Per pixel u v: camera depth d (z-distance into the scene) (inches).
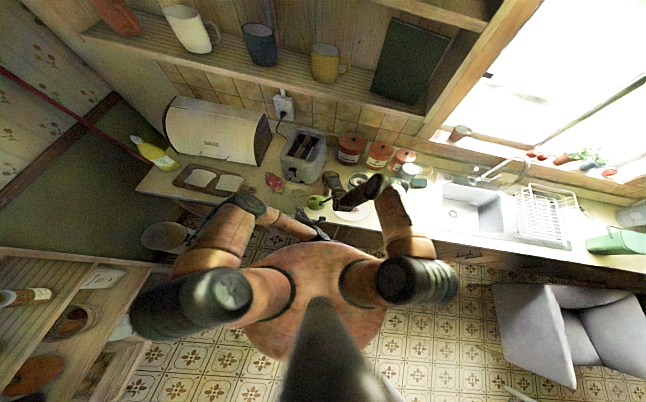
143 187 36.41
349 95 26.90
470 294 76.52
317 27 25.78
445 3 17.64
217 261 13.45
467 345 69.37
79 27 22.91
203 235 15.25
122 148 44.61
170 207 62.10
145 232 52.36
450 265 79.64
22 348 28.57
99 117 38.80
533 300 53.32
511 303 58.94
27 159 31.95
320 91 26.24
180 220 67.08
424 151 46.43
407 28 20.42
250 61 26.12
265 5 24.11
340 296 18.64
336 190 33.63
